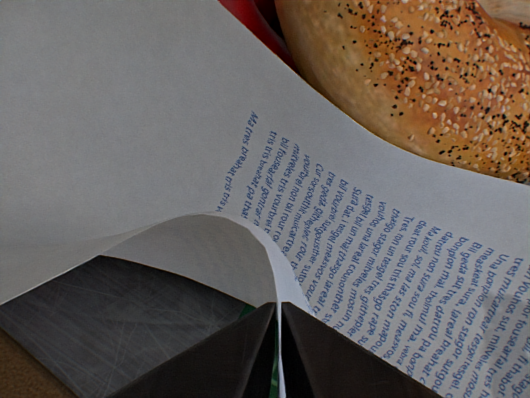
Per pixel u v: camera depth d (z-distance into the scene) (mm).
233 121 257
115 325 273
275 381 262
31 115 272
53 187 272
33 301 276
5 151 269
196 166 270
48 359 269
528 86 226
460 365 257
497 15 251
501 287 249
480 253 246
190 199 274
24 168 270
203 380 104
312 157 246
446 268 253
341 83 224
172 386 102
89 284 278
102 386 265
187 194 274
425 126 221
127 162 275
